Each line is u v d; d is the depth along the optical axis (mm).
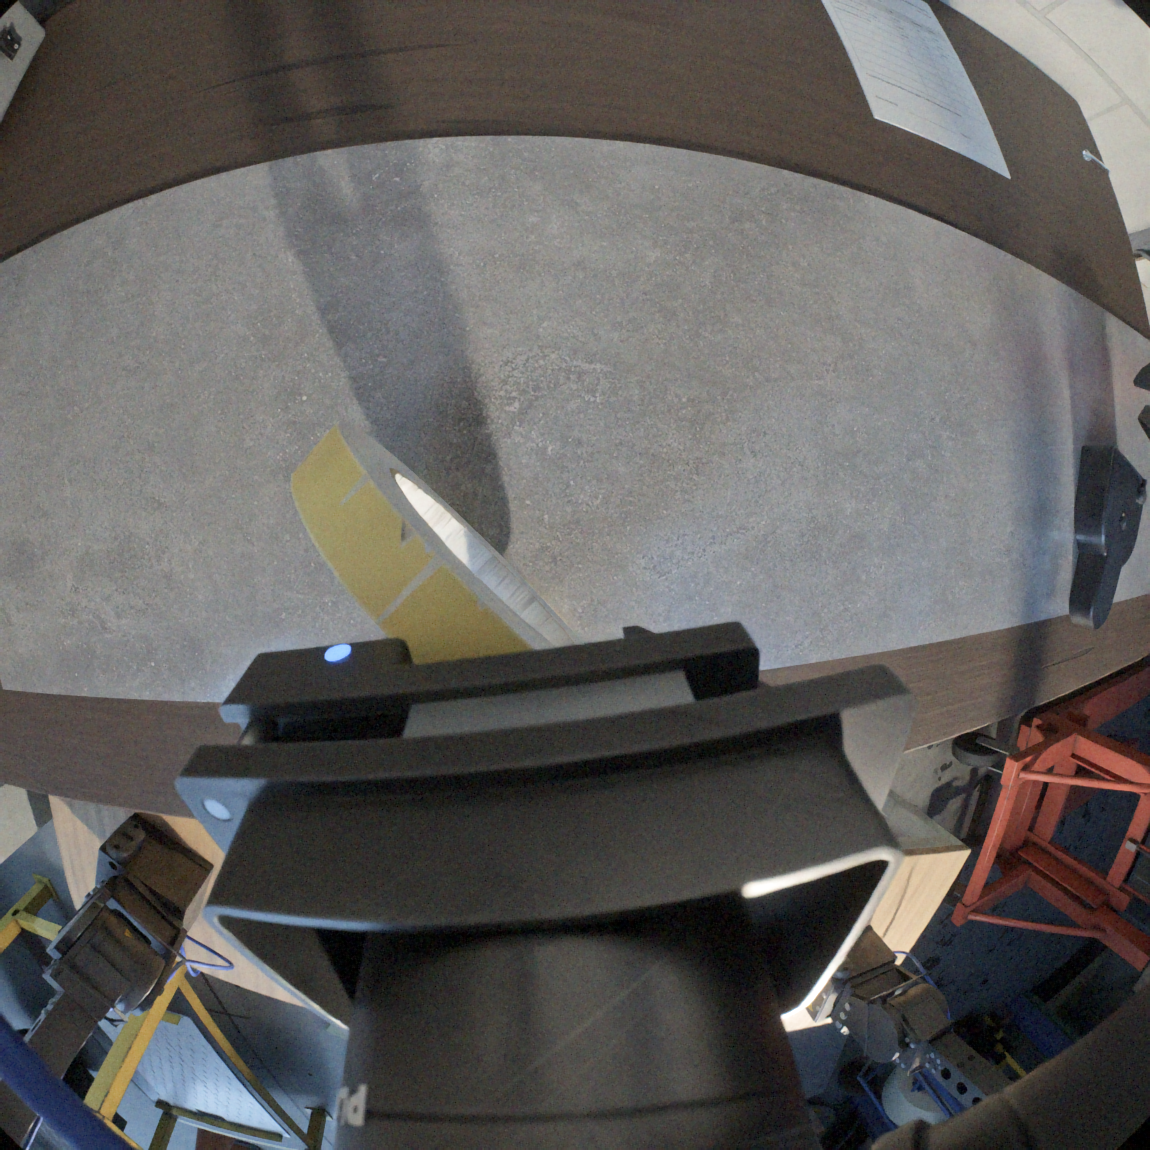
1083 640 289
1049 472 258
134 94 146
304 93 169
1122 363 264
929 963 1409
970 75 211
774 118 203
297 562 204
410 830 55
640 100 194
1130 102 176
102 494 184
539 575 219
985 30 205
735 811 52
